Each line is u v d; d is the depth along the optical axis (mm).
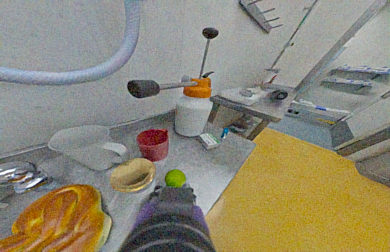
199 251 63
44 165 267
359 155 1395
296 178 1112
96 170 270
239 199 877
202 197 242
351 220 832
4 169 164
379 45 2170
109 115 375
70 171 261
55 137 310
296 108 3364
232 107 607
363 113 1748
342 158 1475
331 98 2900
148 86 145
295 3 775
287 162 1297
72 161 284
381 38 2126
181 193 105
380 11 2017
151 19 290
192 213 85
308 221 796
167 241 63
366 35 2205
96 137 329
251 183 1010
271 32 804
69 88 267
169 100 527
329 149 1627
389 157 1125
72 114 303
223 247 637
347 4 998
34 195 213
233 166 326
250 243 664
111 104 357
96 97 316
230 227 719
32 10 180
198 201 234
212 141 382
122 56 234
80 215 167
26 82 164
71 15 207
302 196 955
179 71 461
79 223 160
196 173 292
